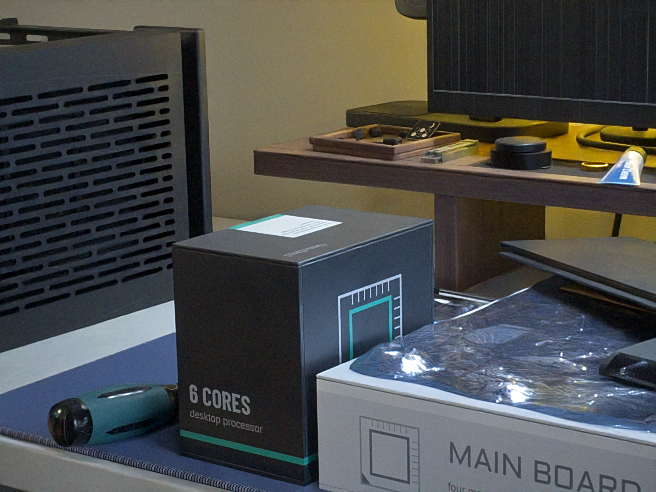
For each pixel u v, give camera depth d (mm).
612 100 1290
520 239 1422
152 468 966
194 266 945
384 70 1675
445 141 1406
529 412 838
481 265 1372
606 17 1279
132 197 1350
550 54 1313
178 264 952
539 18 1313
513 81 1337
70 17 1912
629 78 1278
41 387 1119
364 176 1370
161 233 1375
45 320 1247
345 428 904
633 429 808
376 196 1711
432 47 1374
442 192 1329
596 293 1049
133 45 1284
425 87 1651
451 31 1362
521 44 1326
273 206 1792
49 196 1235
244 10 1763
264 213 1801
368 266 952
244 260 921
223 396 951
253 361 932
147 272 1371
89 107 1256
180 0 1812
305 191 1763
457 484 866
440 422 865
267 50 1756
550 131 1453
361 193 1721
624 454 802
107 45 1263
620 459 804
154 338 1246
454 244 1338
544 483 833
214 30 1792
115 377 1138
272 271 911
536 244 1142
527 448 835
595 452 811
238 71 1784
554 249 1122
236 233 975
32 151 1217
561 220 1590
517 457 840
